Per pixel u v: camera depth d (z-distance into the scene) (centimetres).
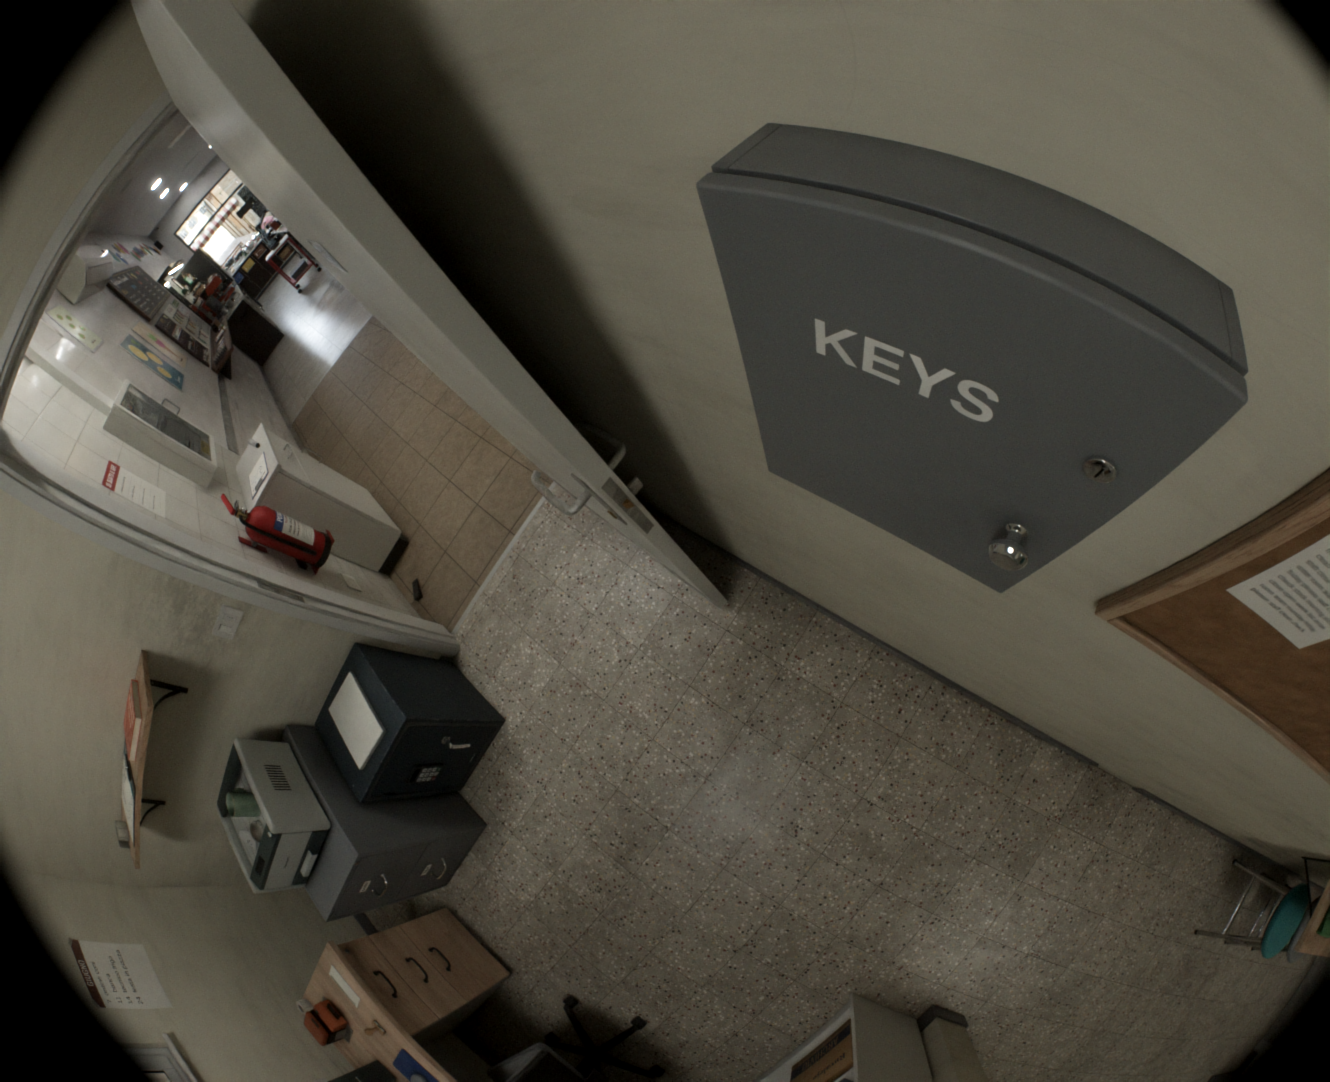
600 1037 112.5
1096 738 88.7
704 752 154.8
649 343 62.5
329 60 27.3
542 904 142.8
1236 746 38.3
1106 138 11.2
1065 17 7.2
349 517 186.6
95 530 47.5
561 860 149.2
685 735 158.7
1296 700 20.1
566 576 194.3
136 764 52.0
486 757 172.3
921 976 101.5
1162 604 33.1
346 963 79.6
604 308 60.2
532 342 91.0
